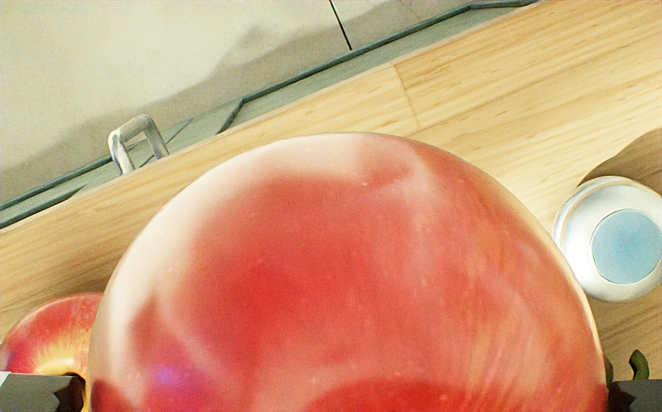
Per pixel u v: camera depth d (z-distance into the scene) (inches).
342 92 18.32
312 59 51.32
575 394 4.90
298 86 41.08
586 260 17.60
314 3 50.81
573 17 18.19
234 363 4.57
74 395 5.50
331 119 18.40
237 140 18.41
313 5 50.83
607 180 18.18
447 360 4.54
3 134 51.46
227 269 4.80
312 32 51.07
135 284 5.24
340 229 4.80
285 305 4.60
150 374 4.81
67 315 16.69
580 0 18.14
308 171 5.22
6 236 18.60
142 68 51.11
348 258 4.69
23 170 51.84
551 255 5.27
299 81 44.18
